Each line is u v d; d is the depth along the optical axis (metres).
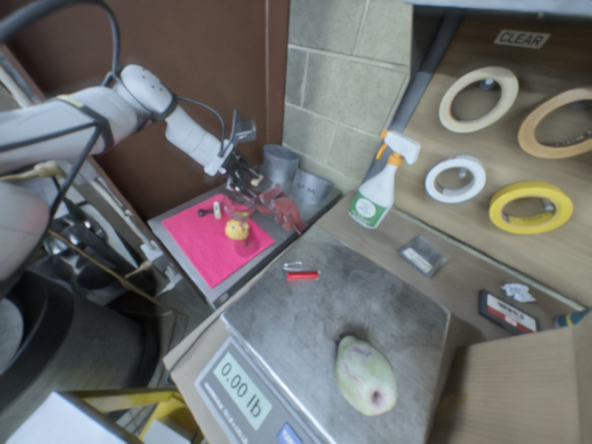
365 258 0.408
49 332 0.537
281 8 0.602
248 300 0.331
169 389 0.830
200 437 0.764
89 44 0.408
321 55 0.608
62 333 0.572
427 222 0.625
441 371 0.356
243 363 0.294
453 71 0.415
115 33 0.224
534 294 0.479
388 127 0.534
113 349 0.762
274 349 0.285
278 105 0.811
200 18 0.520
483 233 0.536
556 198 0.375
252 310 0.320
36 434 0.360
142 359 0.934
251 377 0.285
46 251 1.320
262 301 0.331
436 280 0.485
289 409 0.262
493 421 0.236
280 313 0.320
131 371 0.862
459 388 0.311
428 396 0.262
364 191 0.535
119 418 0.876
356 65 0.558
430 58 0.433
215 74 0.624
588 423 0.167
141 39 0.460
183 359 0.340
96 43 0.414
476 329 0.411
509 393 0.244
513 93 0.343
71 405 0.388
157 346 1.049
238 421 0.267
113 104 0.277
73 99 0.240
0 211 0.153
